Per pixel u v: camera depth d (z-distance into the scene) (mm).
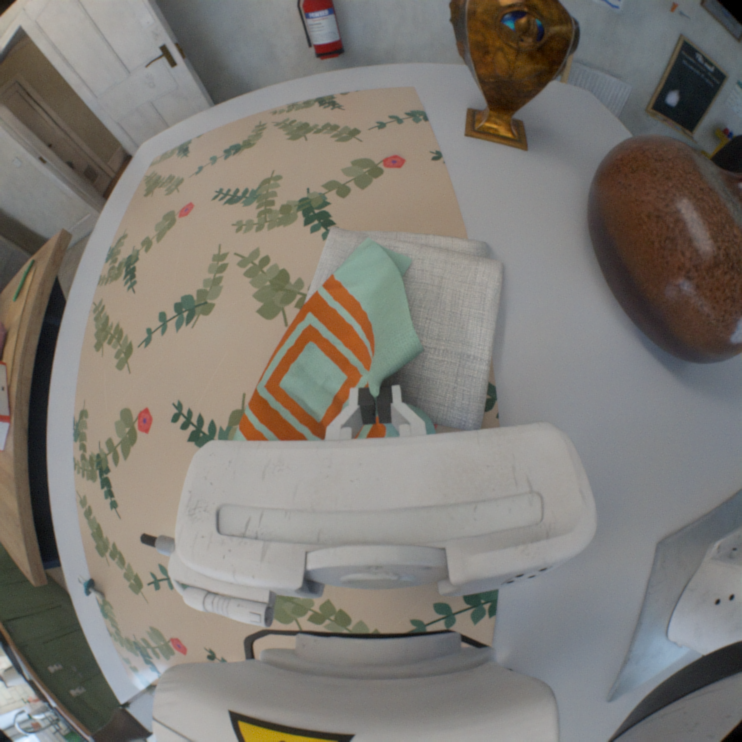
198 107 914
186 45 629
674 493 182
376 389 174
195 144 396
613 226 178
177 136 430
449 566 88
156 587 230
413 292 253
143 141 1085
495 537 93
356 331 238
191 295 300
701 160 83
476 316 241
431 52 898
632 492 196
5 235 1135
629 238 163
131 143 1068
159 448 265
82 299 350
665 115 680
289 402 239
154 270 322
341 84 385
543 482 108
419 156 306
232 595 93
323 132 341
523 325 247
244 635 210
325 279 264
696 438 188
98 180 1800
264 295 284
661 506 183
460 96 340
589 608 173
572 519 87
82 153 1424
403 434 148
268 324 276
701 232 98
